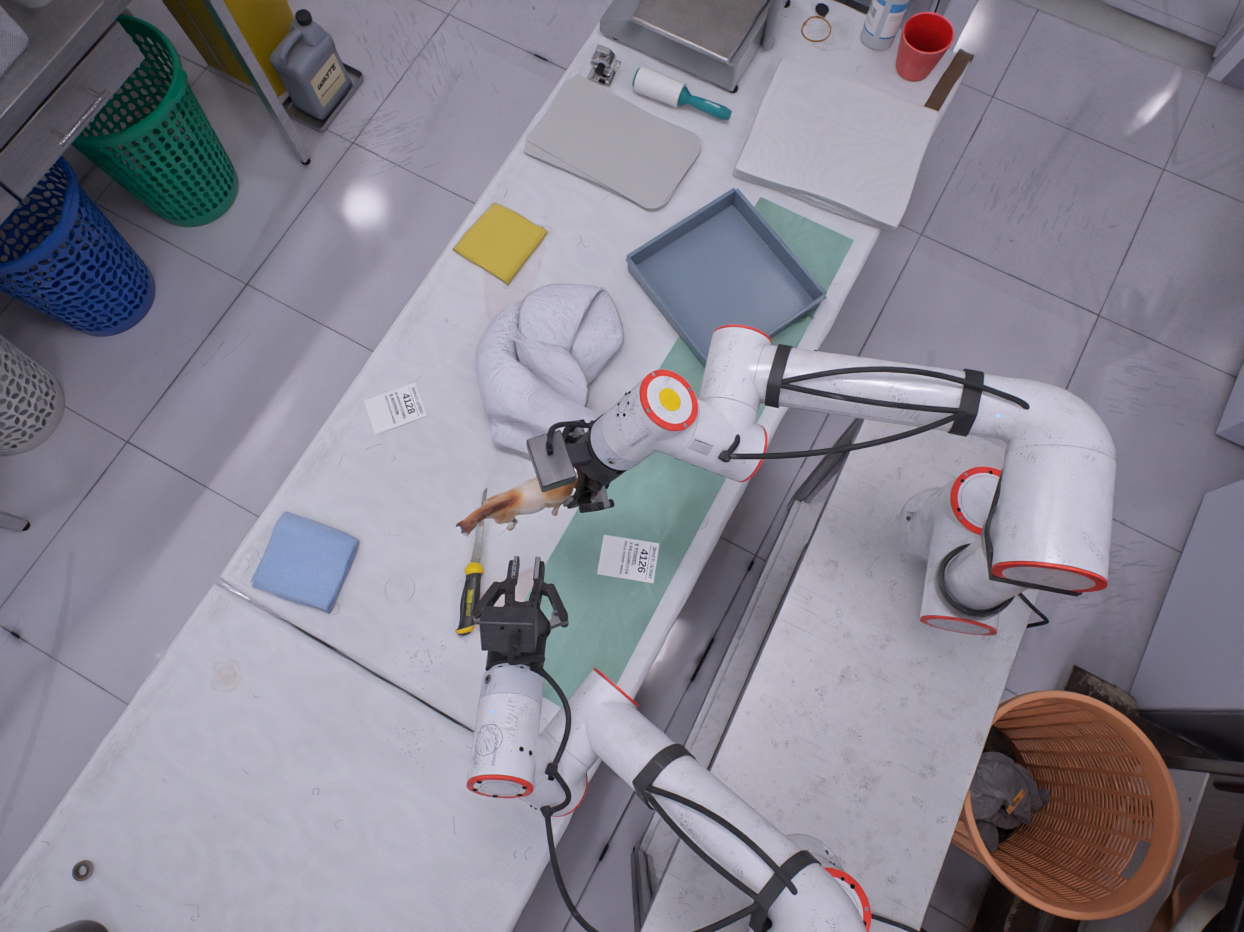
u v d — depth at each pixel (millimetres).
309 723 1449
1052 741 2011
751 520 2417
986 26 2897
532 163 1759
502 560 1527
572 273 1689
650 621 1498
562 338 1539
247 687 1466
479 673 1473
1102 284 2626
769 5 1725
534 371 1515
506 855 1392
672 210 1729
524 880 1381
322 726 1448
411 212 2696
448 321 1660
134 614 2342
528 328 1534
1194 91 2822
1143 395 2524
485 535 1540
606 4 2923
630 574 1517
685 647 2318
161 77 2472
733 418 1020
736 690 2141
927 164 2746
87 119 1914
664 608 1504
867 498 1554
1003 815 2020
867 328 2585
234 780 1424
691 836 937
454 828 1403
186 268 2639
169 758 1434
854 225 1720
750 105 1800
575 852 2174
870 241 1710
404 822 1406
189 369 2545
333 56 2669
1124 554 2391
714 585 2365
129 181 2405
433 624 1496
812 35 1850
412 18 2906
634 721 1041
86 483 2446
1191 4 2920
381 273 2636
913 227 2682
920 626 1490
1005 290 2620
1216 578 2144
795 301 1666
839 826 1399
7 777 2226
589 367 1575
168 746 1439
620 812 2201
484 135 2776
